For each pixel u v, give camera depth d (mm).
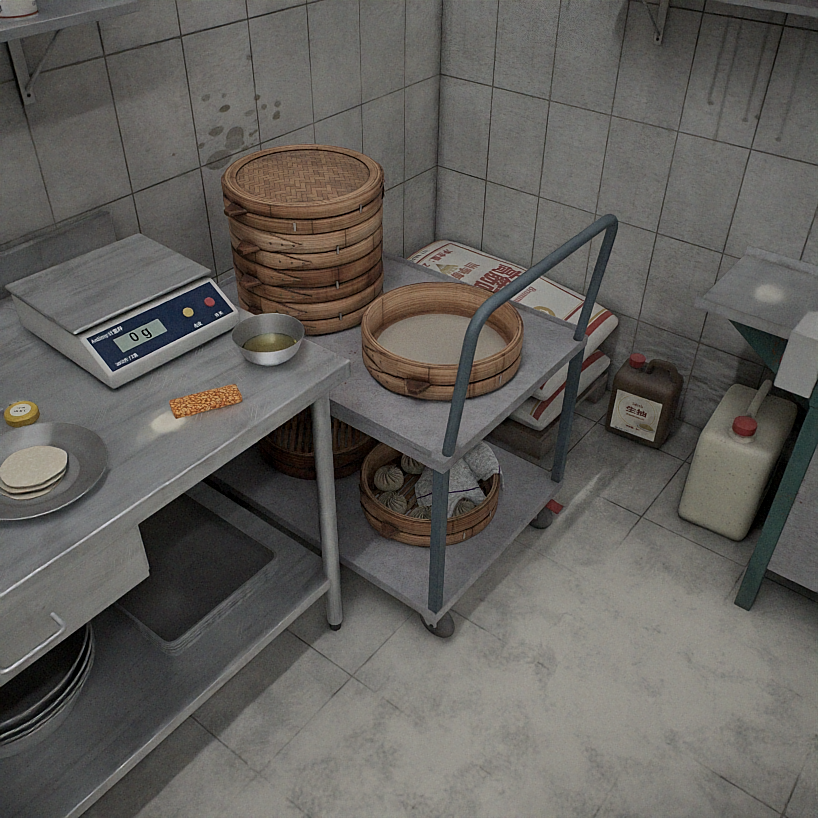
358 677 1945
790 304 1938
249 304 1958
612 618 2084
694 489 2267
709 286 2421
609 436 2644
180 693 1682
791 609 2114
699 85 2166
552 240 2684
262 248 1821
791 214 2179
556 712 1877
